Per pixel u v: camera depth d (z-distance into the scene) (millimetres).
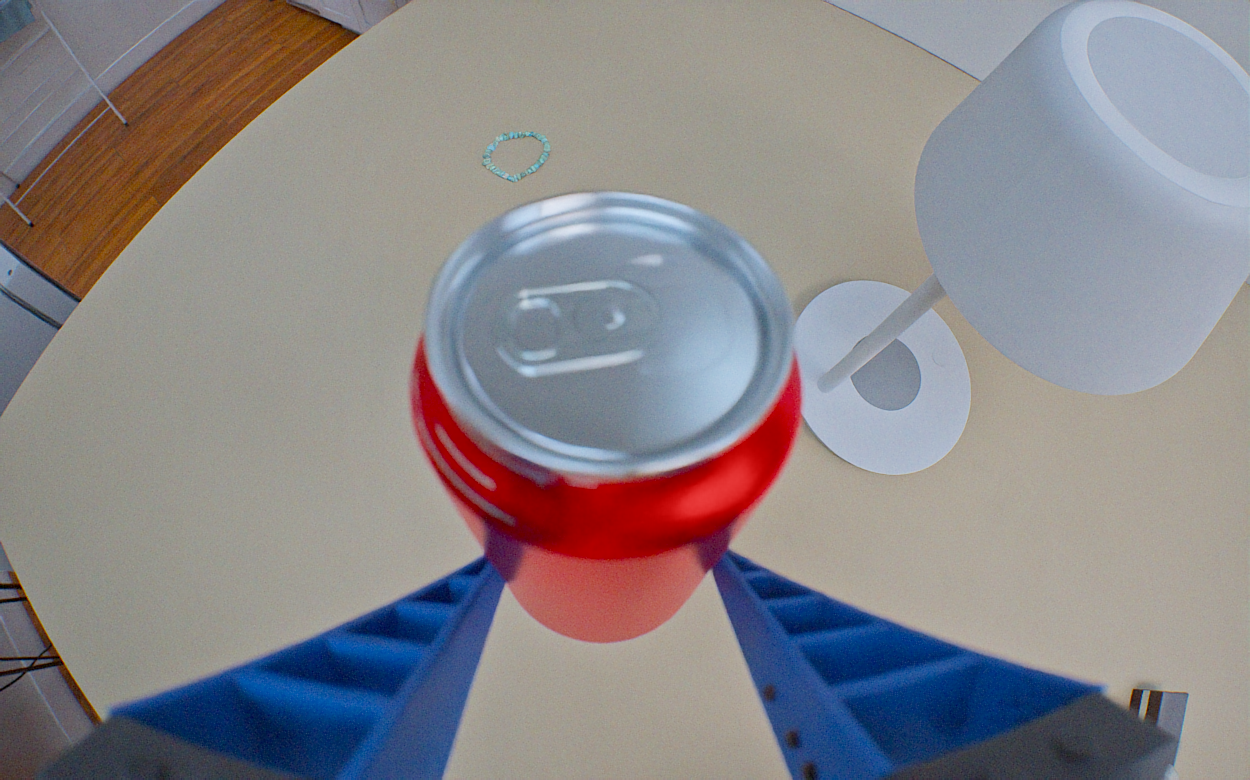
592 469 55
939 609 361
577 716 309
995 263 203
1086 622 352
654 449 63
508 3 678
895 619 356
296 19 1934
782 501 398
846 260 515
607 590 76
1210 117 131
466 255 79
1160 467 430
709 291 83
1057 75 155
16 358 398
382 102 566
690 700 321
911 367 445
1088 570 376
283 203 487
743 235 516
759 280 84
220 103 1657
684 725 311
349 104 562
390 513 363
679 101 601
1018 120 176
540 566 69
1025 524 398
